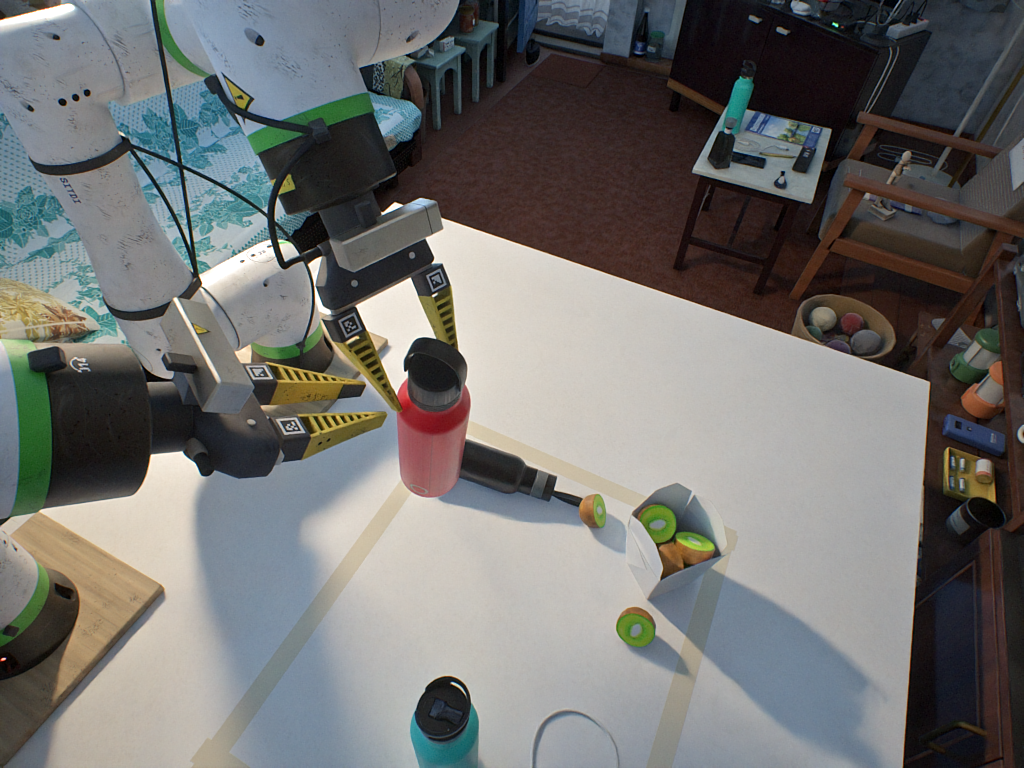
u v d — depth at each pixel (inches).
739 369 51.38
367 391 48.27
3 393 13.14
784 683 35.39
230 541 39.70
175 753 31.98
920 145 145.85
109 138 30.60
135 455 15.01
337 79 18.78
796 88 122.85
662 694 34.75
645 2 162.01
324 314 52.80
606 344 52.68
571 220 120.06
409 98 114.19
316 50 18.27
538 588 38.47
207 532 40.04
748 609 38.13
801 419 48.14
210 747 32.20
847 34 112.37
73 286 77.59
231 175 95.44
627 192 127.32
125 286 34.61
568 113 148.99
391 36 20.77
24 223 82.83
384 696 34.12
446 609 37.39
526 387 49.18
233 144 101.45
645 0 161.70
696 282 109.24
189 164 97.05
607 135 142.66
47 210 85.01
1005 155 95.57
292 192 19.68
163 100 96.43
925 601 49.26
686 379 50.41
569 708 33.93
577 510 42.15
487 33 143.10
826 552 40.84
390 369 49.86
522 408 47.77
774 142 102.97
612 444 45.87
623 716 33.94
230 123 106.87
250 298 40.52
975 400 68.90
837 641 37.06
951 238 94.10
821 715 34.37
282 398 20.41
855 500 43.54
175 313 16.72
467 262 59.16
